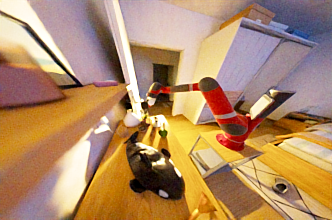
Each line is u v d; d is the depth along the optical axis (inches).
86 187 11.39
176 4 39.00
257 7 33.45
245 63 48.04
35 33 7.54
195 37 50.06
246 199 28.24
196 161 36.34
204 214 8.98
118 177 12.06
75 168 10.19
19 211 5.66
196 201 9.92
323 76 59.31
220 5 38.82
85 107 3.80
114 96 6.76
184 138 56.60
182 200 9.96
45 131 2.09
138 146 14.65
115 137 20.09
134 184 10.84
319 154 27.62
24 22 6.98
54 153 1.98
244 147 24.20
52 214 7.37
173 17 42.02
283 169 34.92
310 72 63.61
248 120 19.62
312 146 30.47
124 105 40.42
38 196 6.67
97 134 15.60
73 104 4.15
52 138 1.98
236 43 39.23
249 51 43.79
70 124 2.51
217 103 16.08
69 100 4.81
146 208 9.27
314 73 62.21
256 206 26.72
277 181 32.72
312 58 62.14
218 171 32.61
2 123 2.37
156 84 24.41
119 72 40.10
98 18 24.15
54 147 2.00
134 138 18.43
